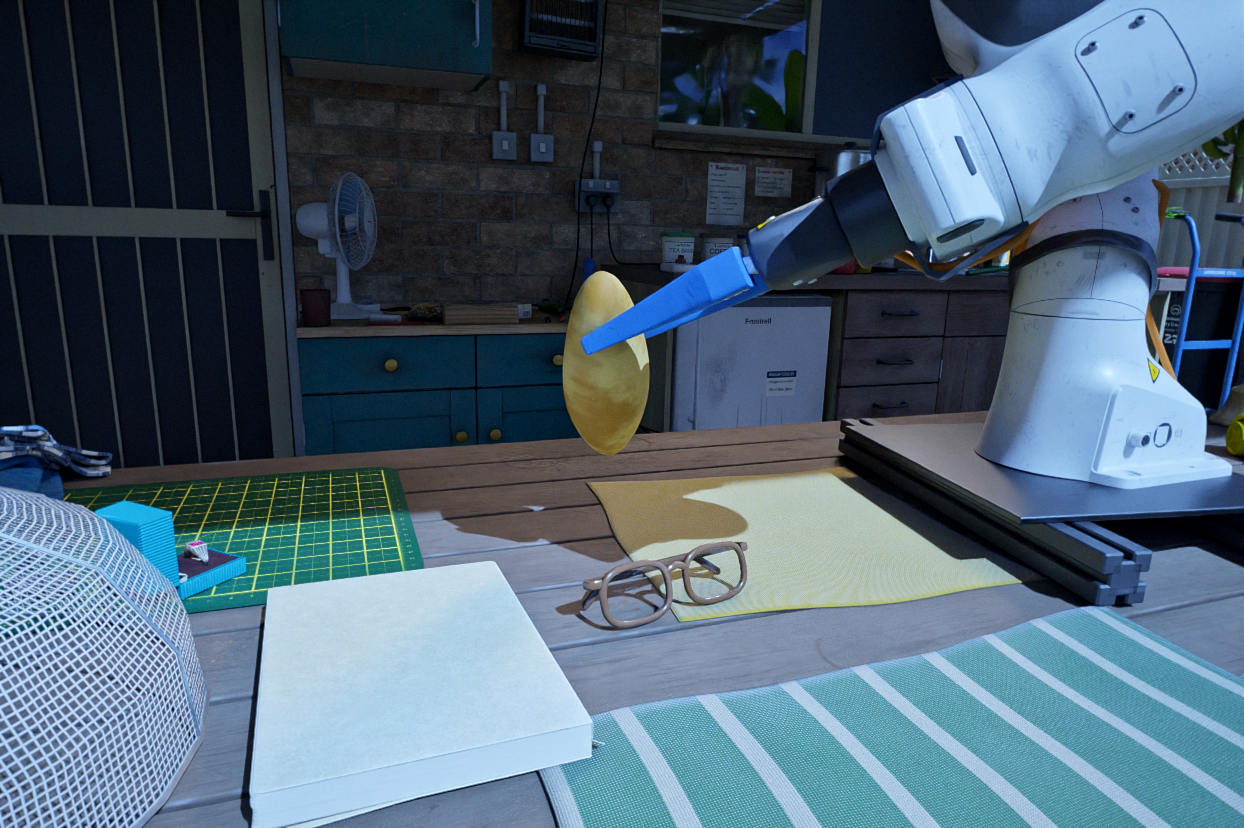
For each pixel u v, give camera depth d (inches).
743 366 88.11
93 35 80.38
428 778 13.48
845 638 19.67
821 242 17.06
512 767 14.09
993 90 15.45
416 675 15.93
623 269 95.47
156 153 84.61
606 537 26.13
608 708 16.49
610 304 19.25
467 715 14.62
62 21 79.23
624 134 101.56
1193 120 14.43
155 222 85.64
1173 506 24.31
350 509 27.39
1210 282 165.06
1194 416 27.80
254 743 13.64
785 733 15.40
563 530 26.45
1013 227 16.42
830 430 41.58
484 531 26.18
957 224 14.32
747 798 13.78
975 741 15.50
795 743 15.11
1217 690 17.42
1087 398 26.51
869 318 92.38
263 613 20.16
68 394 86.73
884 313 92.41
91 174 82.98
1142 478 26.12
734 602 21.37
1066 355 26.79
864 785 14.09
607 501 29.30
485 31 83.12
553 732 14.27
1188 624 20.77
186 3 82.54
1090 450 26.55
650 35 99.87
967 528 27.57
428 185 94.61
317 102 88.51
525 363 85.31
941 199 14.24
